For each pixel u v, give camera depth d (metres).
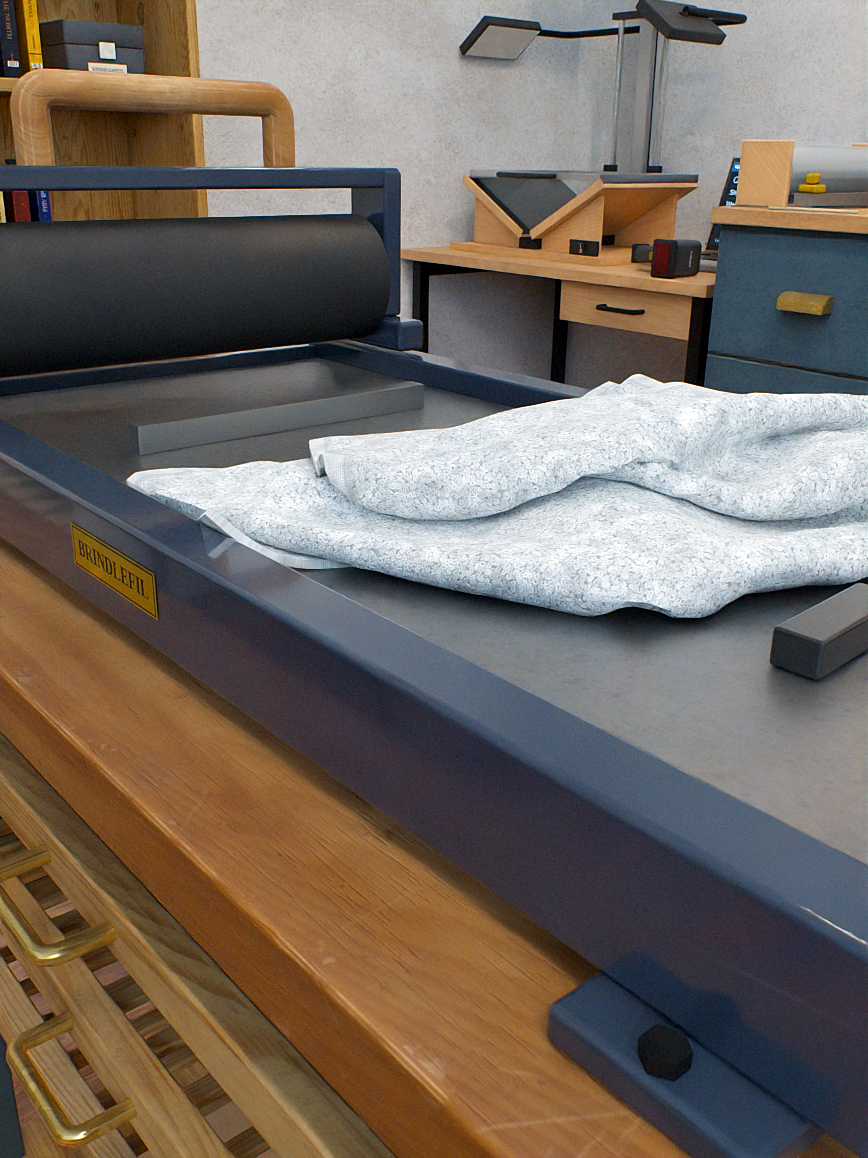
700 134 2.639
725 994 0.238
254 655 0.372
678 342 2.827
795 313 1.855
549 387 0.703
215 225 0.713
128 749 0.390
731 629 0.387
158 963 0.427
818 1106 0.225
